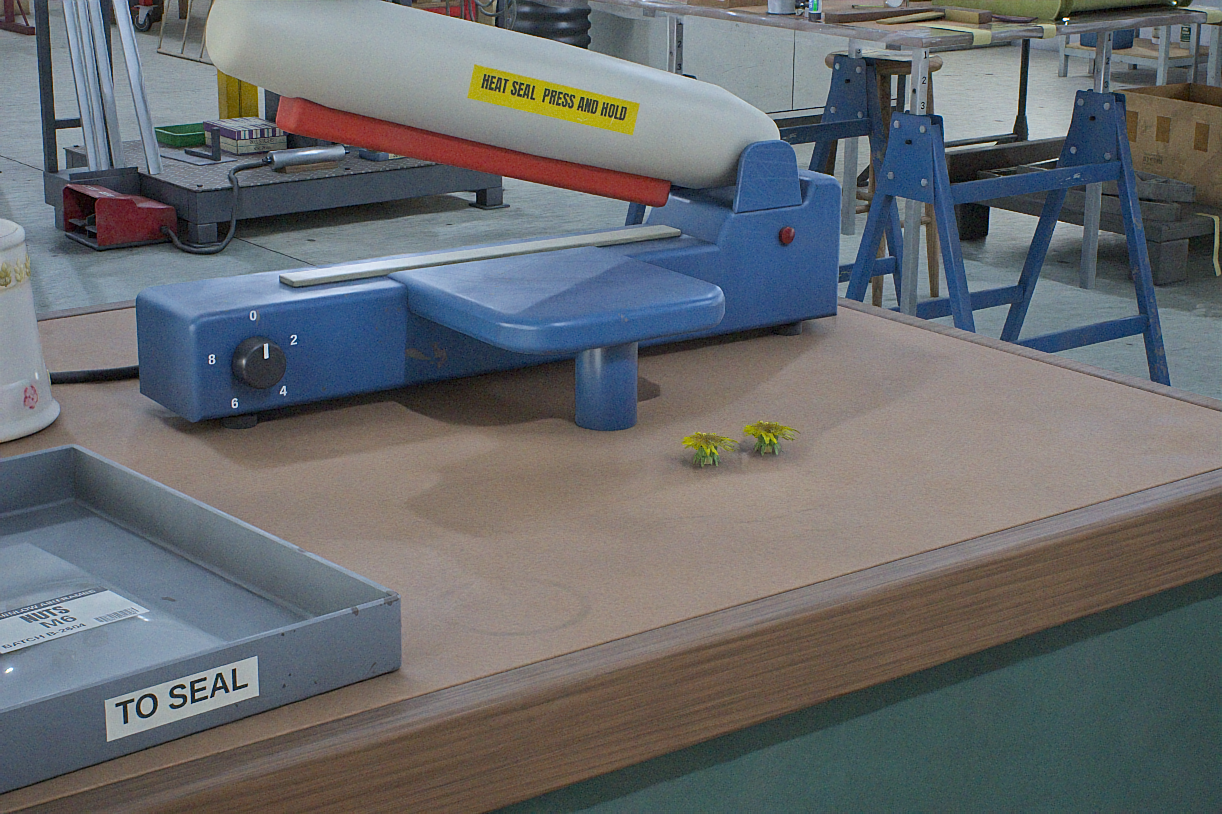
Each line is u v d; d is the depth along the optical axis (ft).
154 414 3.759
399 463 3.508
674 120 4.047
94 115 20.395
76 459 3.252
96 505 3.230
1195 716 3.662
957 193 14.369
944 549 3.141
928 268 18.243
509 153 3.934
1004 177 14.627
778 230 4.222
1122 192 15.354
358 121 3.746
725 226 4.152
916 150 14.338
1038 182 14.831
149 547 3.082
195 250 19.590
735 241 4.168
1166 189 19.247
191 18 37.890
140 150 21.747
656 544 3.154
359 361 3.759
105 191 19.962
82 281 18.542
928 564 3.080
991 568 3.126
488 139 3.880
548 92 3.866
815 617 2.925
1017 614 3.186
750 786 3.038
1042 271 19.290
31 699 2.368
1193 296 18.423
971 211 20.509
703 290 3.720
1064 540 3.215
